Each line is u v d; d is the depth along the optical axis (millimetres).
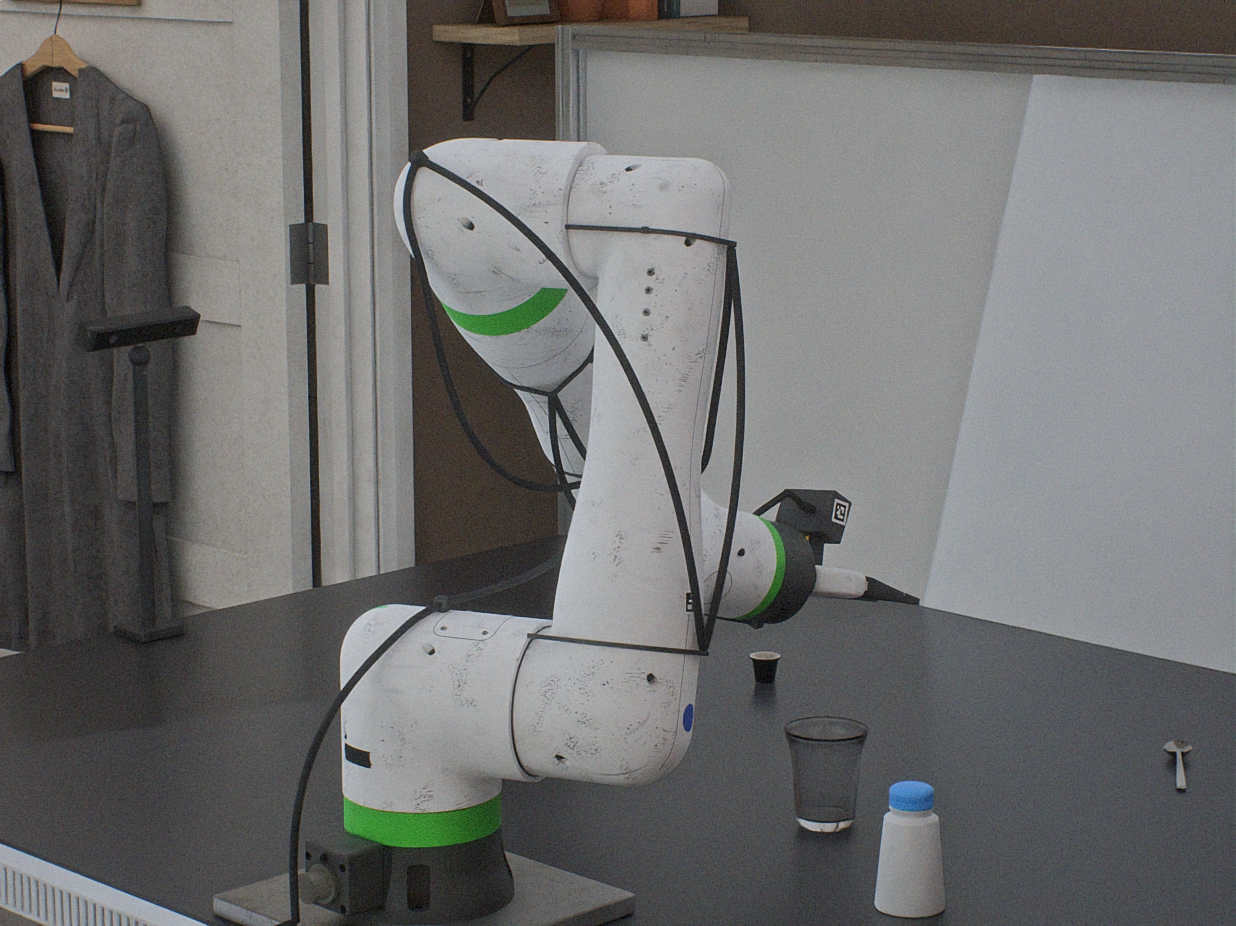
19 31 4704
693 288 2413
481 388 4468
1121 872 2653
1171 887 2613
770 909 2559
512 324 2567
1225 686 3262
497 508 4528
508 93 4428
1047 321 3428
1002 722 3124
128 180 4455
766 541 2818
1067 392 3422
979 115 3455
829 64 3605
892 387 3606
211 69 4388
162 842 2740
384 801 2464
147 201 4432
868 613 3588
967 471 3542
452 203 2467
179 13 4408
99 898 2599
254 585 4478
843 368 3658
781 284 3711
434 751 2447
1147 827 2778
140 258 4456
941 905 2549
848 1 4459
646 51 3778
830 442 3690
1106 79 3323
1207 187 3249
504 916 2490
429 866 2470
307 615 3583
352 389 4333
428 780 2455
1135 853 2705
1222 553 3302
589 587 2395
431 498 4422
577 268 2464
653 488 2400
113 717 3148
